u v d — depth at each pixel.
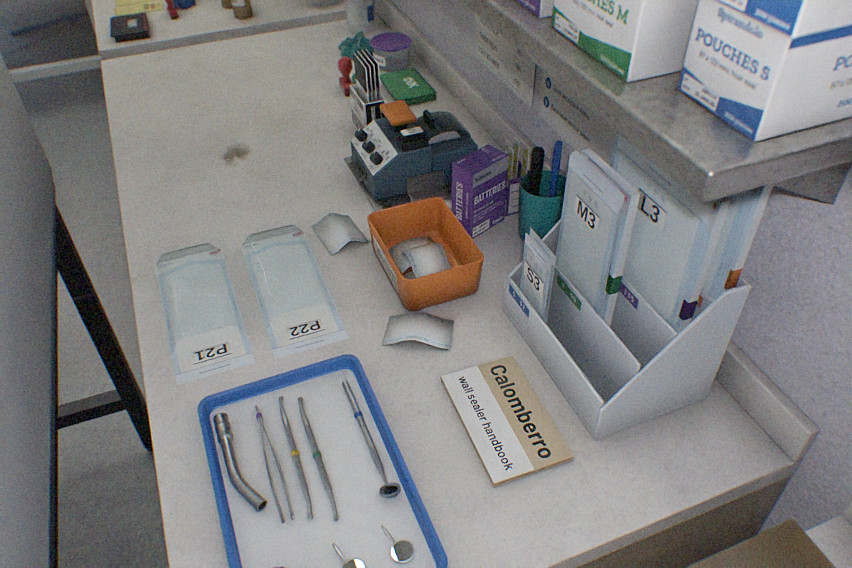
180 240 1.001
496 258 0.961
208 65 1.424
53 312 1.060
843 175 0.582
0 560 0.625
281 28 1.603
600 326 0.733
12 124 1.099
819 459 0.701
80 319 2.168
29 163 1.140
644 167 0.663
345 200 1.068
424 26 1.397
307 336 0.855
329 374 0.808
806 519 0.741
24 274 0.941
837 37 0.388
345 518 0.674
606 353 0.737
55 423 0.953
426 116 1.062
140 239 1.005
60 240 1.344
